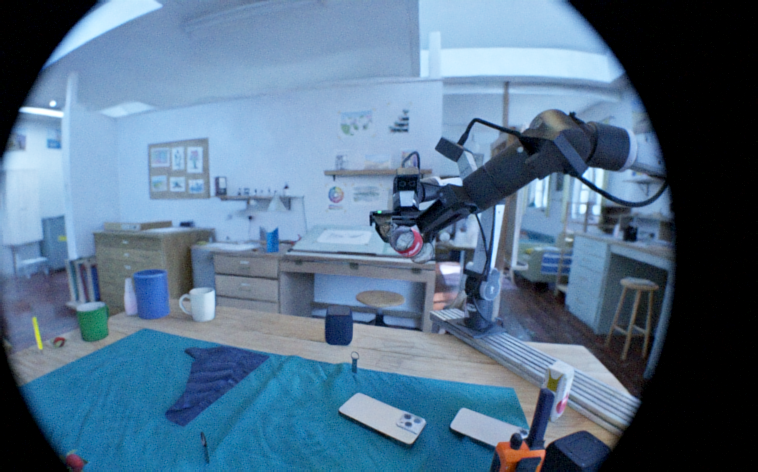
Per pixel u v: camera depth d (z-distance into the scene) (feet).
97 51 8.038
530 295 12.233
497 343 2.522
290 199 9.653
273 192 9.782
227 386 2.018
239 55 9.382
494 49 9.995
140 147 11.080
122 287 9.107
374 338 2.830
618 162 1.026
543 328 8.809
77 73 9.296
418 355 2.514
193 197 10.624
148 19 6.829
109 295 9.365
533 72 9.753
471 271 2.761
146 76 10.531
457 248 7.960
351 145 8.849
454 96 11.754
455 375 2.198
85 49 7.715
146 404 1.763
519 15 8.652
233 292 7.637
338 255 6.883
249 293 7.505
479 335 2.618
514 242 5.419
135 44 8.049
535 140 1.135
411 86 8.124
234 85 12.041
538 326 8.976
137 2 6.468
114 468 1.240
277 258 7.091
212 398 1.876
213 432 1.577
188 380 2.029
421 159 8.366
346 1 6.597
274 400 1.894
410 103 8.201
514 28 9.178
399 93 8.244
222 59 9.613
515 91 10.752
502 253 5.732
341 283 9.608
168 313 3.284
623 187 10.034
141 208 11.496
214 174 10.302
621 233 8.930
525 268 5.459
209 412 1.744
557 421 1.618
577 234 9.719
